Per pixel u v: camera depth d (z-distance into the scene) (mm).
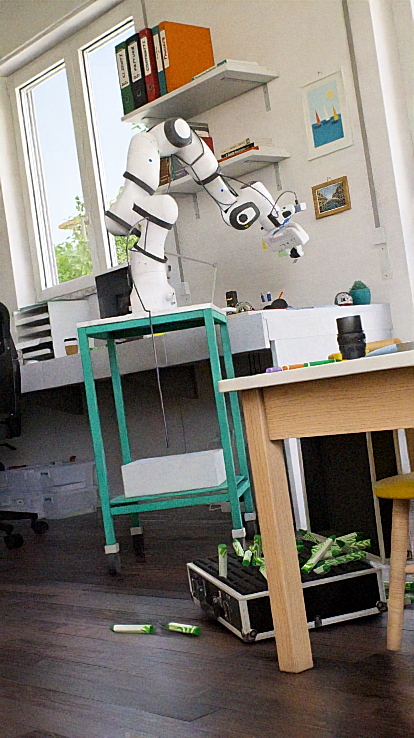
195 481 3224
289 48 4278
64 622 2540
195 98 4475
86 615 2590
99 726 1654
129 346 4135
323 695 1653
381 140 3963
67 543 4140
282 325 3612
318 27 4151
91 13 5387
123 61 4640
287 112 4318
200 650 2064
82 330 3204
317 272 4269
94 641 2279
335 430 1696
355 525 2387
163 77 4477
